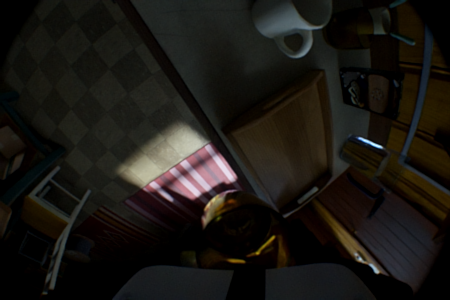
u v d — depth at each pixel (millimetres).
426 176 242
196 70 202
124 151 1072
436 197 217
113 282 55
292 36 209
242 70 220
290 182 385
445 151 170
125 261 1827
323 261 57
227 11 168
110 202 1247
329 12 119
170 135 1134
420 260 289
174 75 196
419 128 235
